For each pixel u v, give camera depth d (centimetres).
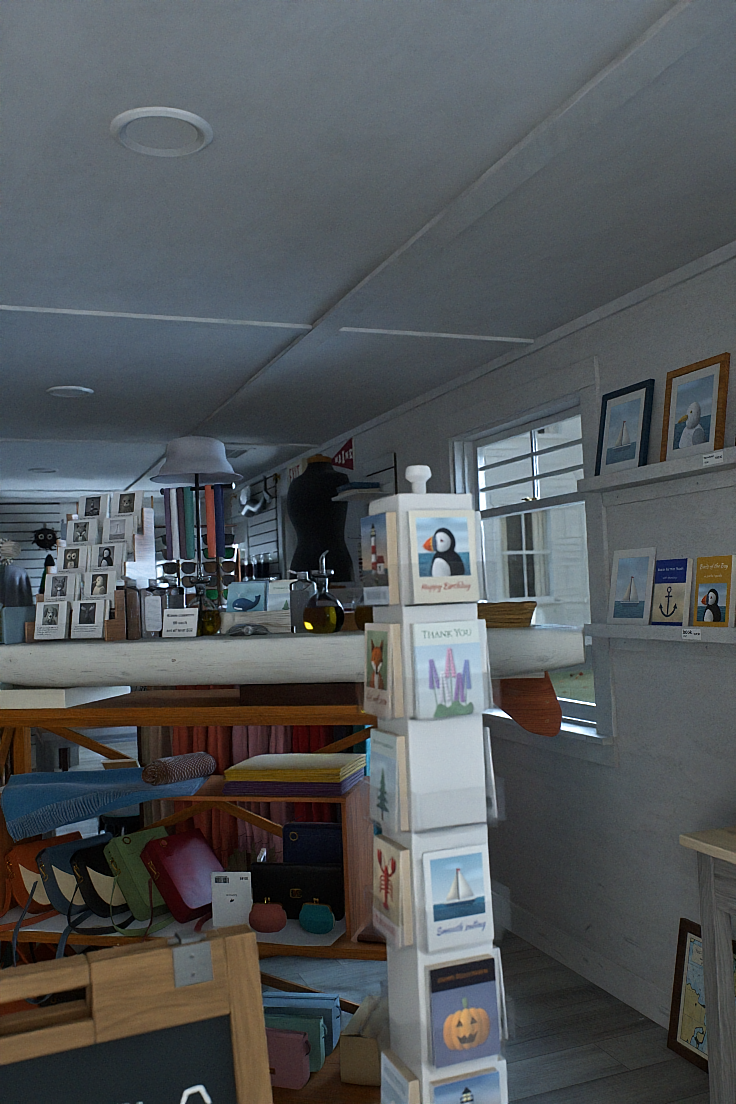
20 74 161.4
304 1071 240.8
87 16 146.2
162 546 1112.6
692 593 276.8
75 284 269.1
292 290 282.3
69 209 217.6
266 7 145.8
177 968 125.3
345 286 280.6
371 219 230.7
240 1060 125.4
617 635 292.0
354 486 481.8
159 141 186.5
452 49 159.2
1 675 254.9
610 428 306.3
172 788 259.1
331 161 198.8
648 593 290.5
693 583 276.4
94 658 242.4
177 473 270.2
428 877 143.1
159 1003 123.5
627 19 152.7
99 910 261.0
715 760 269.6
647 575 292.3
